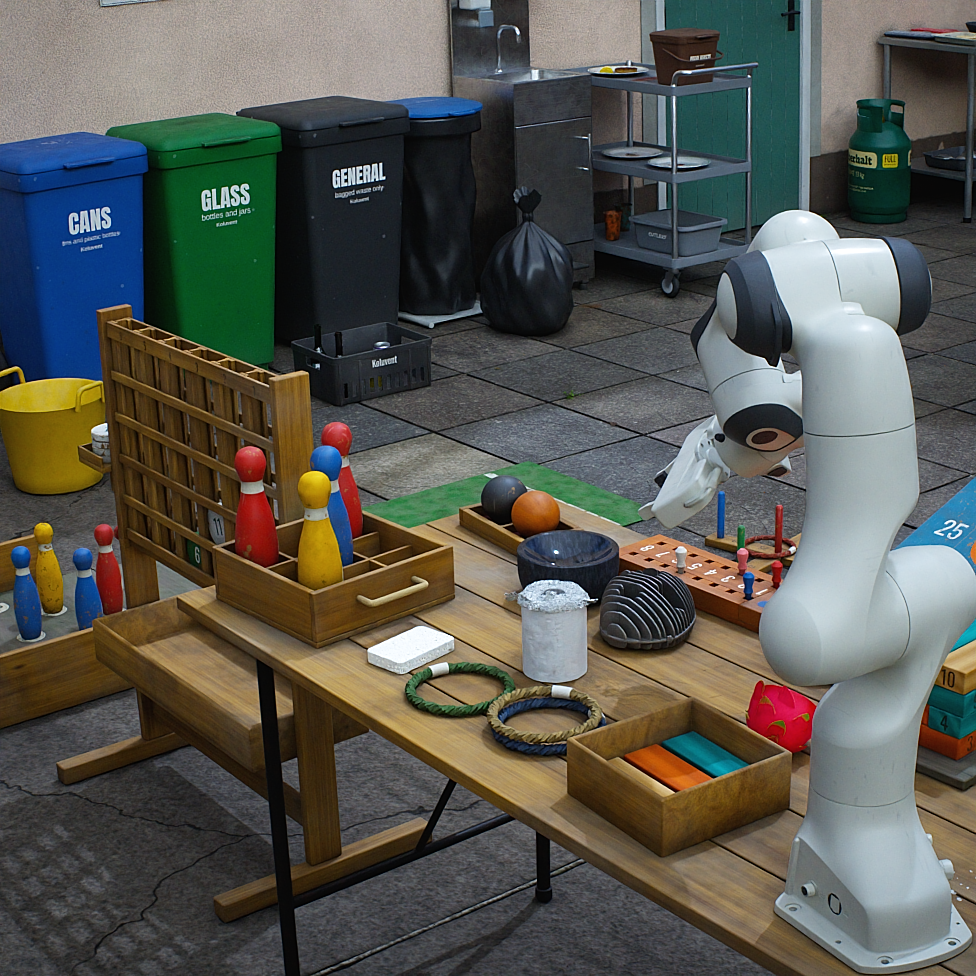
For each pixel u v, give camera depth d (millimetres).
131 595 3722
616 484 5361
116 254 6094
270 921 3242
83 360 6136
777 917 1897
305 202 6515
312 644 2588
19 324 6148
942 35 8689
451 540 2962
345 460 2785
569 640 2436
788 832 2062
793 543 4779
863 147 8617
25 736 3953
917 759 2181
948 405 5976
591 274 7586
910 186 8753
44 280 5952
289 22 6898
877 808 1832
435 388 6339
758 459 2283
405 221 7108
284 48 6915
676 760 2159
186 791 3707
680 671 2475
